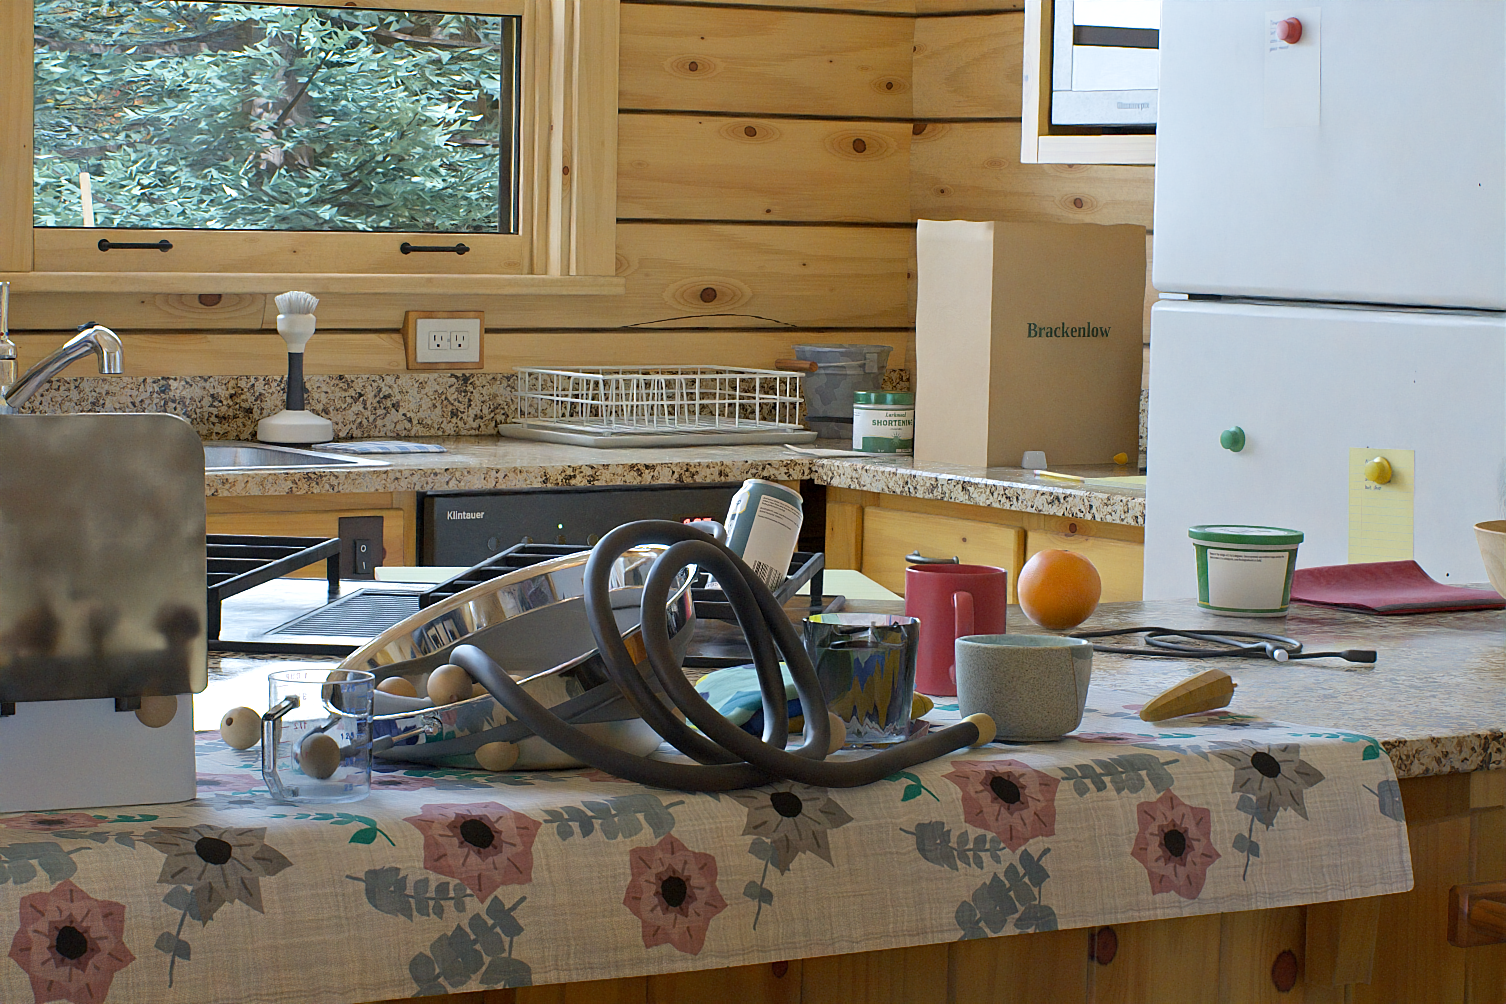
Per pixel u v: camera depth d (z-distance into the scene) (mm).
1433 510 4374
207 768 2546
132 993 2213
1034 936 2931
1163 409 4773
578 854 2400
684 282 6310
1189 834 2667
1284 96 4566
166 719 2383
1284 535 3604
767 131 6388
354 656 2708
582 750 2456
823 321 6488
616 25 6168
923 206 6526
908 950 2865
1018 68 6281
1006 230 5591
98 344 5416
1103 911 2614
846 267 6488
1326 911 3048
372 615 3429
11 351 5527
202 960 2242
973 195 6398
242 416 5853
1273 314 4597
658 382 6265
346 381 5948
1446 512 4357
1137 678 3141
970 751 2689
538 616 2759
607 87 6168
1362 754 2783
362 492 5352
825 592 4485
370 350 6006
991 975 2911
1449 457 4350
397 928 2316
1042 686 2719
